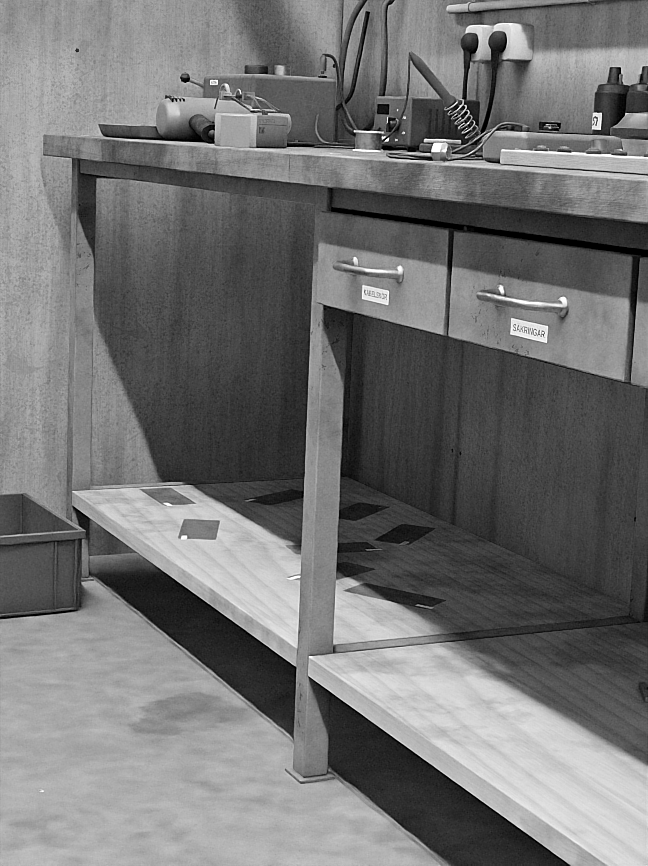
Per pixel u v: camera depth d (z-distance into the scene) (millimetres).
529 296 1864
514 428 3173
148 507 3360
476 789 2035
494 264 1927
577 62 2944
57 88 3515
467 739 2146
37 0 3466
